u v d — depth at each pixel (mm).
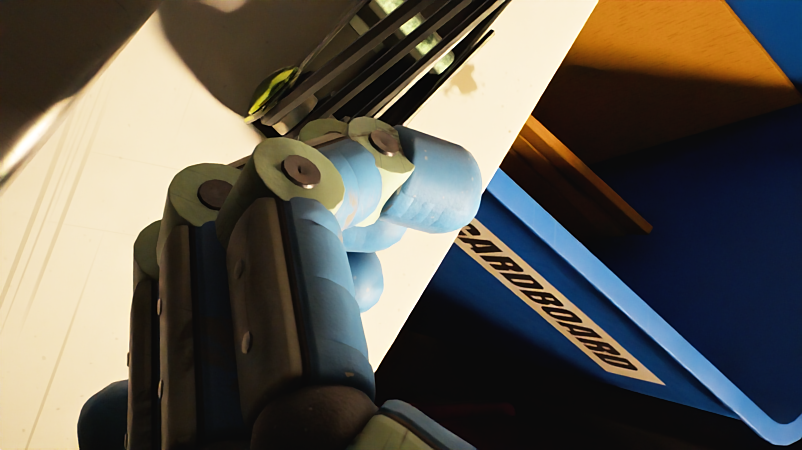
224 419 83
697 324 796
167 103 183
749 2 754
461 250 697
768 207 823
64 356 171
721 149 931
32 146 118
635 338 638
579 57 910
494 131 226
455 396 1268
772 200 825
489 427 980
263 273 79
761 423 628
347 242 137
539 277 639
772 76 808
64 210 172
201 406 83
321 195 89
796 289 734
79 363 173
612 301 561
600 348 710
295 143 93
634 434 924
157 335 107
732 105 864
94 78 123
